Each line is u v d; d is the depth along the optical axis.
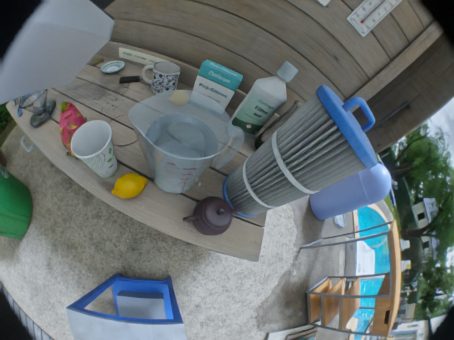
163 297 0.570
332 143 0.135
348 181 1.316
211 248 0.288
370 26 0.141
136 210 0.253
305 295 1.147
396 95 0.300
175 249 0.911
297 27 0.254
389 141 0.356
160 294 0.604
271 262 1.176
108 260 0.657
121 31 0.300
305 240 1.461
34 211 0.417
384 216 3.993
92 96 0.284
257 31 0.299
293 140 0.179
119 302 0.430
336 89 0.369
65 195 0.641
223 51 0.377
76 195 0.695
